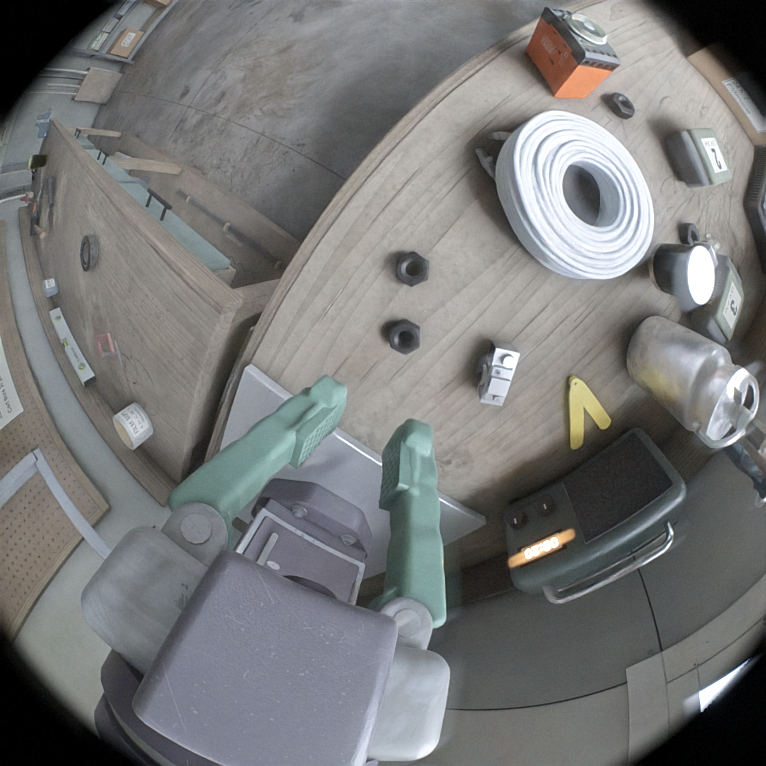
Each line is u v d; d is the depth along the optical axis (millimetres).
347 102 746
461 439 333
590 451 305
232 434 390
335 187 952
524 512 315
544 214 162
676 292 142
